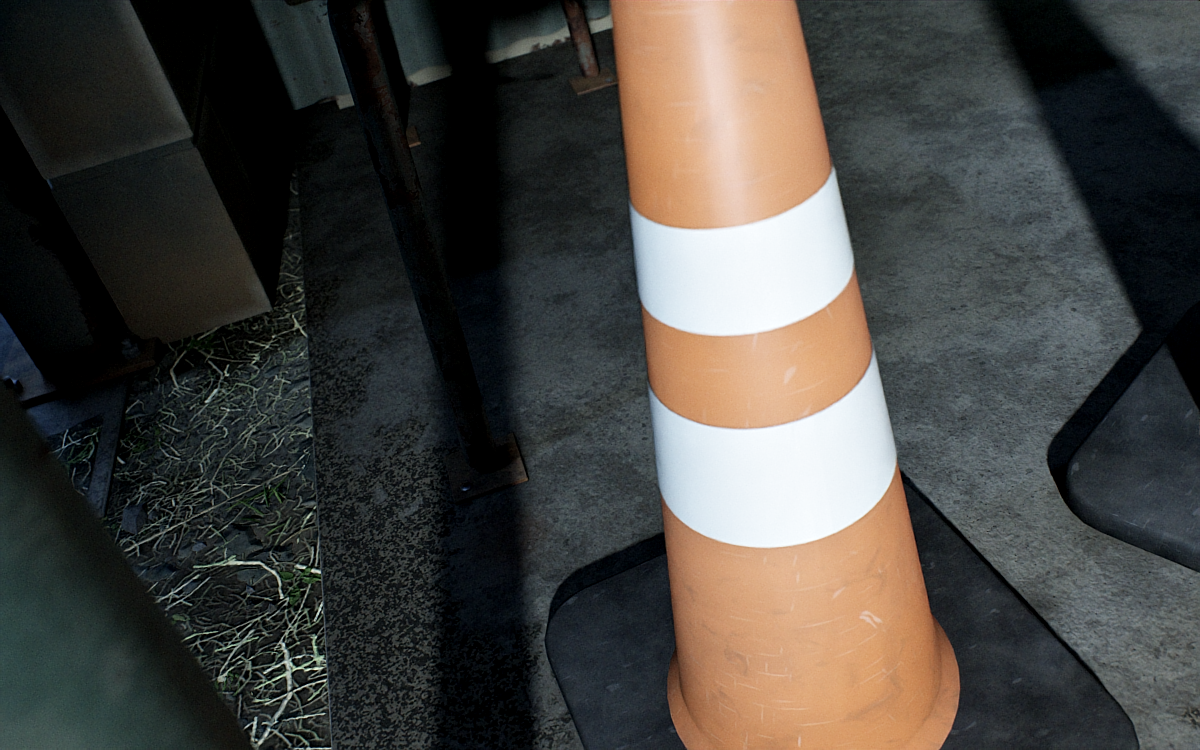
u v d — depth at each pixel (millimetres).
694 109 382
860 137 1192
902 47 1365
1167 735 574
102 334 1117
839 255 430
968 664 607
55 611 205
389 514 843
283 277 1213
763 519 472
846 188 1108
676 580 543
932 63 1309
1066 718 569
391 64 1563
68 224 1116
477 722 669
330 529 842
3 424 197
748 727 552
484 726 666
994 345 860
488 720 668
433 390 966
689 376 448
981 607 636
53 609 205
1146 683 600
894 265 979
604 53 1561
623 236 1121
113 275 1088
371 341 1054
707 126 384
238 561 843
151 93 1006
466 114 1479
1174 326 835
